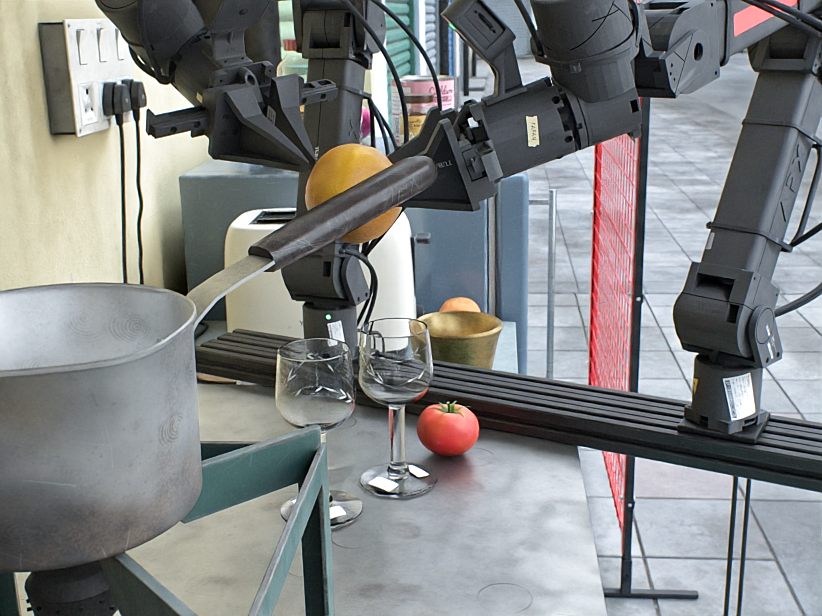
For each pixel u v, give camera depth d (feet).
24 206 3.830
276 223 4.606
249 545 2.663
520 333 5.300
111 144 4.684
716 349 2.941
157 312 1.719
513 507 2.835
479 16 2.242
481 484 2.977
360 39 3.521
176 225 5.626
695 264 2.958
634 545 7.909
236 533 2.727
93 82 4.181
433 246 5.211
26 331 1.745
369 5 3.515
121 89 4.280
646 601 7.165
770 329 2.906
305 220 1.885
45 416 1.357
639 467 9.251
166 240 5.458
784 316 13.643
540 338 12.962
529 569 2.518
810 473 2.888
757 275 2.855
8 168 3.704
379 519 2.785
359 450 3.228
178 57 2.668
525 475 3.028
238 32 2.600
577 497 2.885
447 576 2.495
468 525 2.741
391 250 4.530
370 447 3.249
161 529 1.510
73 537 1.419
